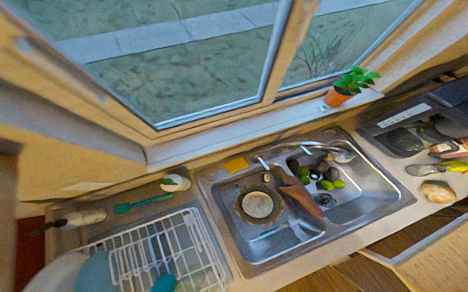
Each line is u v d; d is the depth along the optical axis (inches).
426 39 17.57
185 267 20.46
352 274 46.82
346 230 22.30
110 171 16.98
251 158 26.92
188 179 24.66
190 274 20.11
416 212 23.43
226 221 23.54
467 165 23.94
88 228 22.75
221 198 30.83
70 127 10.69
